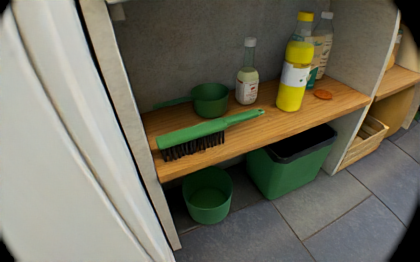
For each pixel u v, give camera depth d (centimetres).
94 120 11.1
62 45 8.5
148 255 22.6
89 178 12.1
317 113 58.7
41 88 8.7
